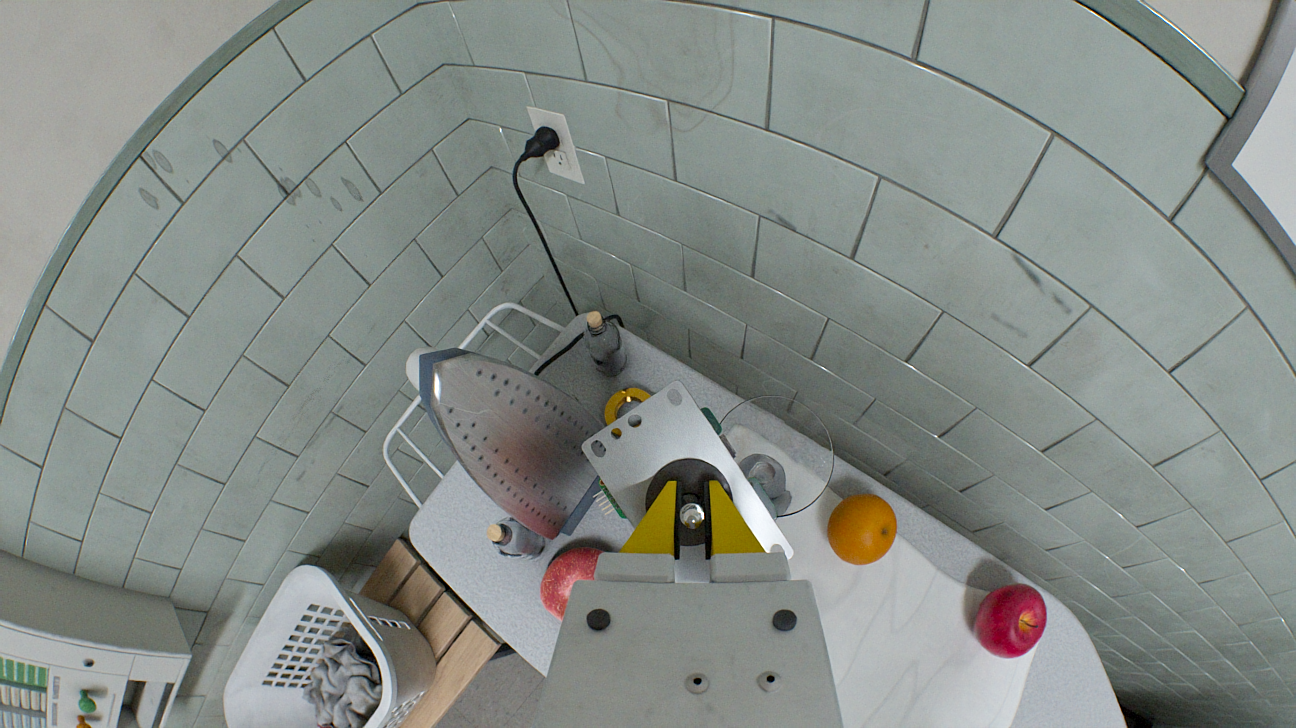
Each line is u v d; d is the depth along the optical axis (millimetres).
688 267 584
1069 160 171
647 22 299
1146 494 267
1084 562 424
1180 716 363
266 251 432
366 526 840
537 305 997
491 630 1214
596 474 433
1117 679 553
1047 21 119
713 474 189
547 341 1104
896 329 415
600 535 458
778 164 353
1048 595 342
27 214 116
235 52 260
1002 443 414
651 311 769
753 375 716
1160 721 472
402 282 658
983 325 327
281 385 539
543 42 379
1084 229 193
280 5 268
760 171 373
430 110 529
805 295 475
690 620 101
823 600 397
